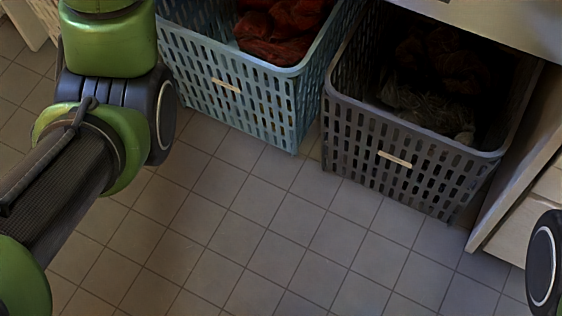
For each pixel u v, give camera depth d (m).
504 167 1.286
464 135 1.363
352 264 1.334
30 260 0.345
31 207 0.402
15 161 1.481
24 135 1.512
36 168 0.424
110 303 1.321
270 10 1.419
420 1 0.744
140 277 1.343
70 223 0.435
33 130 0.529
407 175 1.394
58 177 0.439
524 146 1.117
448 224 1.360
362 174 1.354
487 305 1.284
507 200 1.072
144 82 0.566
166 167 1.457
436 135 1.059
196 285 1.329
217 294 1.319
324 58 1.285
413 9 0.761
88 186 0.465
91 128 0.503
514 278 1.306
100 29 0.529
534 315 0.542
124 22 0.534
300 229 1.374
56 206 0.420
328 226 1.374
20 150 1.494
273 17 1.404
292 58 1.390
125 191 1.434
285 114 1.278
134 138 0.524
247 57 1.148
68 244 1.384
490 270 1.315
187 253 1.362
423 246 1.345
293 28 1.383
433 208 1.378
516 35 0.714
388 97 1.305
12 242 0.344
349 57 1.230
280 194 1.413
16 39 1.641
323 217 1.384
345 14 1.276
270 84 1.191
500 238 1.213
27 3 1.517
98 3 0.519
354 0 1.293
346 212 1.387
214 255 1.357
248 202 1.408
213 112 1.476
